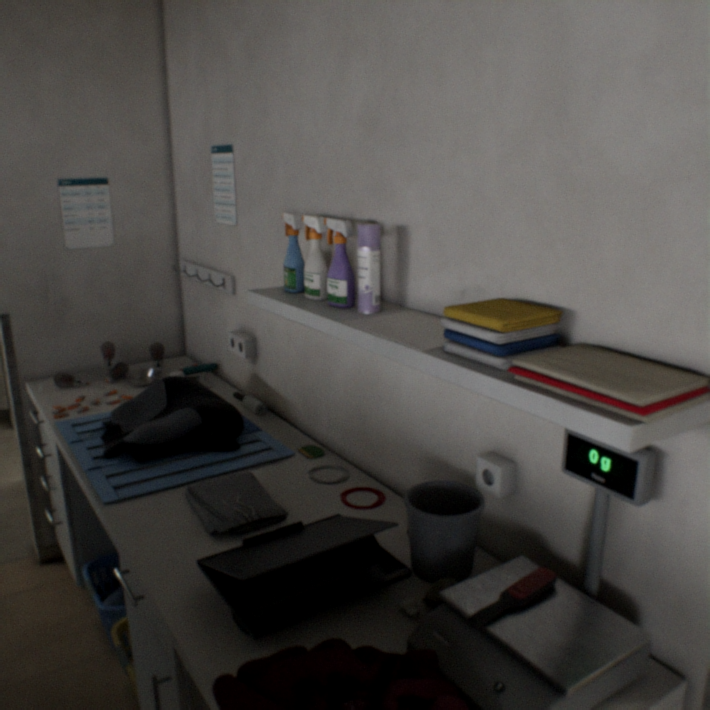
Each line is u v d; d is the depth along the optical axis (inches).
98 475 78.98
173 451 83.65
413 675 45.18
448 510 63.26
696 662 46.92
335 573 56.31
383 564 58.22
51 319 115.99
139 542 65.89
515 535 60.91
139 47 113.68
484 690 44.22
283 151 85.96
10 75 104.11
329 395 85.76
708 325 42.66
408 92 63.75
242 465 81.58
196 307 121.97
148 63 115.10
